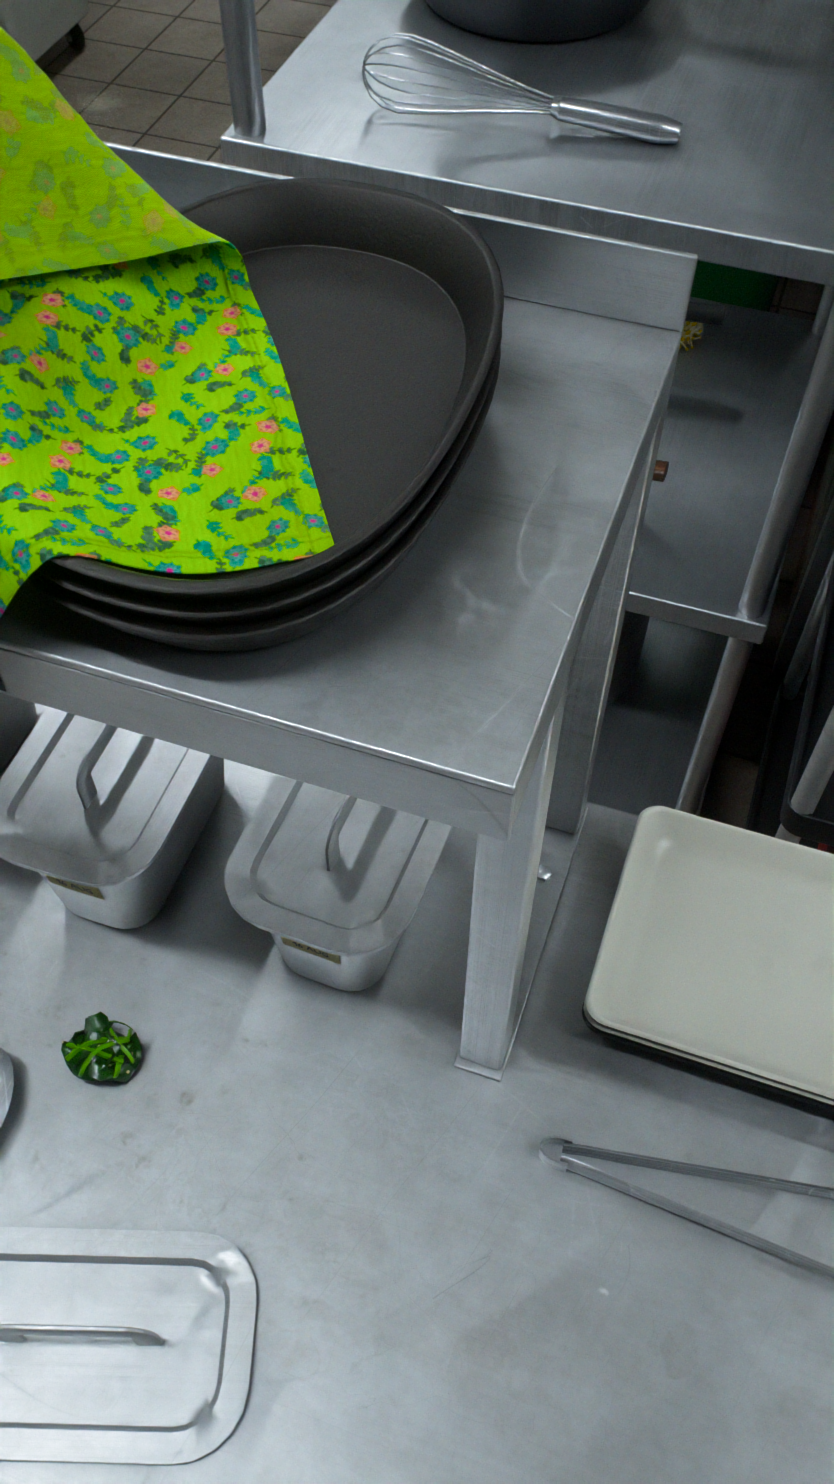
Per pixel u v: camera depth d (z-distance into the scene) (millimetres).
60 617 426
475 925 581
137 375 457
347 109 1089
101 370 452
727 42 1161
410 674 411
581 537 449
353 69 1132
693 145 1051
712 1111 700
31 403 427
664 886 760
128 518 405
